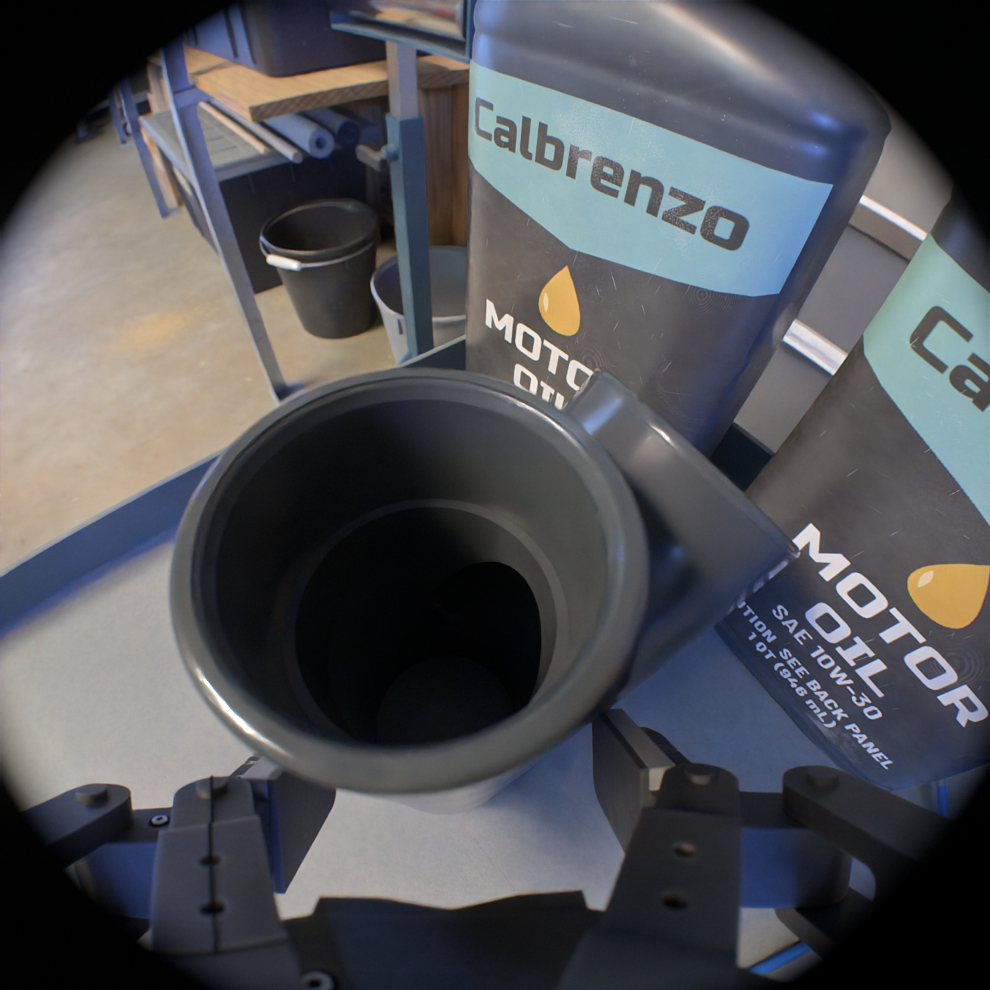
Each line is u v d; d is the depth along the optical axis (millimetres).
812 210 97
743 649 183
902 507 107
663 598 89
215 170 1034
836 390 116
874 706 137
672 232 116
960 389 86
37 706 168
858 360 108
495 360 202
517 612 153
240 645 59
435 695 184
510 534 97
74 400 1110
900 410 100
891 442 104
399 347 1018
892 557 115
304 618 89
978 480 89
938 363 89
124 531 198
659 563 86
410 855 153
